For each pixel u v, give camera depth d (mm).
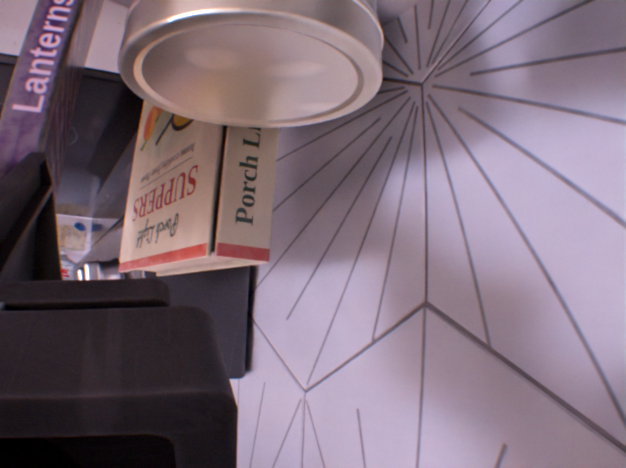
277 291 402
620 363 159
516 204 213
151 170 290
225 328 414
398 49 304
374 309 291
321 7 123
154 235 264
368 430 277
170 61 143
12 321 56
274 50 136
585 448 162
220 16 117
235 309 421
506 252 214
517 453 188
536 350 192
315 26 122
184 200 235
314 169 378
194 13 117
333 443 305
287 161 420
